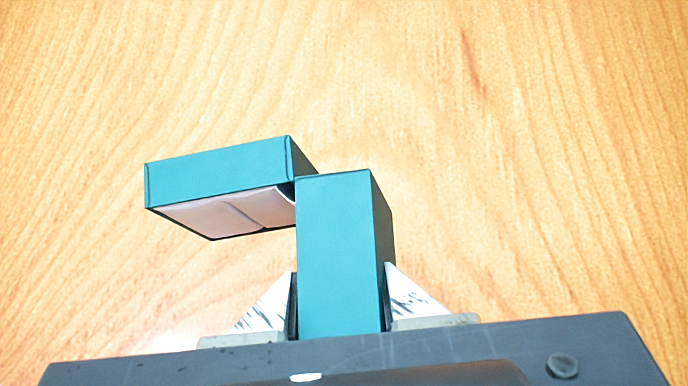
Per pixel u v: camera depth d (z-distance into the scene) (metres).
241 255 0.385
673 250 0.380
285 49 0.453
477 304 0.368
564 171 0.405
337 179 0.182
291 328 0.168
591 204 0.395
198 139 0.422
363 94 0.435
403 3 0.470
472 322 0.149
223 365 0.127
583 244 0.383
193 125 0.427
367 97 0.434
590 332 0.125
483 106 0.428
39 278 0.381
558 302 0.368
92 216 0.398
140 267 0.383
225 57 0.451
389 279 0.179
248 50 0.454
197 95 0.437
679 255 0.379
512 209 0.394
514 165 0.408
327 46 0.454
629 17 0.460
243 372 0.125
